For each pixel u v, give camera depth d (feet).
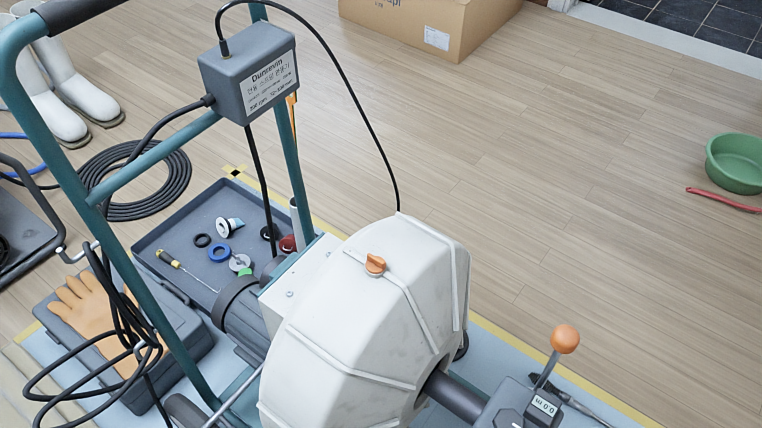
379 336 2.148
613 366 4.195
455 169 5.588
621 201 5.299
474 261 4.838
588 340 4.337
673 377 4.136
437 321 2.391
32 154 5.742
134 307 2.768
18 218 4.997
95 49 7.013
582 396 4.040
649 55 6.909
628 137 5.902
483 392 3.681
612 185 5.438
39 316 4.037
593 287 4.660
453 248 2.479
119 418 3.940
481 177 5.513
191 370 3.269
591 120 6.087
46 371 2.529
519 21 7.439
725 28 7.318
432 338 2.336
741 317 4.470
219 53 2.379
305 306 2.217
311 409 2.165
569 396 3.972
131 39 7.164
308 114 6.162
